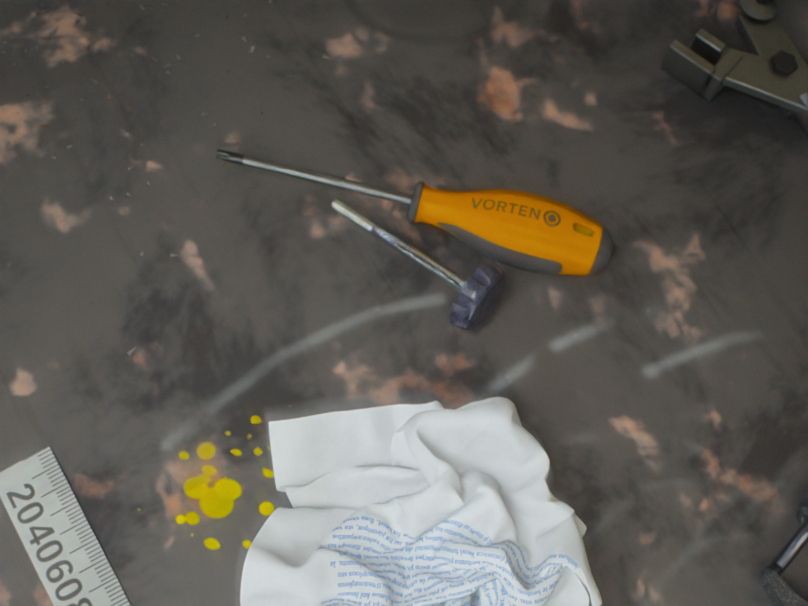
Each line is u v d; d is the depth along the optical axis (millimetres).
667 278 460
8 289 462
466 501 398
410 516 408
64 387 452
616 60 483
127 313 458
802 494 440
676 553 435
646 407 448
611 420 447
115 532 439
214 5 491
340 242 464
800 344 454
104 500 442
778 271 461
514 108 478
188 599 433
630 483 441
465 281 425
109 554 437
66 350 455
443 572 417
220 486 443
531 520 415
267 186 470
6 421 449
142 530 439
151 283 461
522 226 431
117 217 468
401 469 421
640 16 488
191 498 442
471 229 439
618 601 432
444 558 410
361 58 484
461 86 480
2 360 455
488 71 482
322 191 469
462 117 477
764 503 439
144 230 466
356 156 473
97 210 469
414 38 486
